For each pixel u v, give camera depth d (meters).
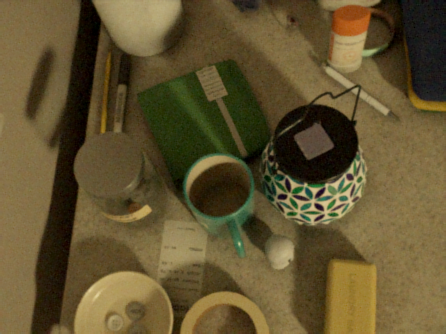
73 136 0.877
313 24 0.815
